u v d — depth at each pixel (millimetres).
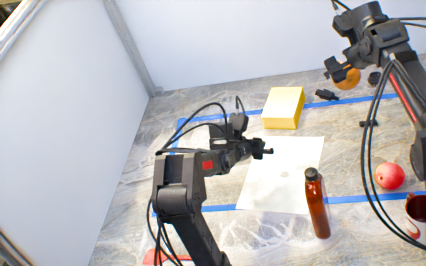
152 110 1897
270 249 1288
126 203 1569
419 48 1660
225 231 1373
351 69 1170
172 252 1026
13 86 1210
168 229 1440
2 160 1146
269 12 1652
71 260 1357
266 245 1300
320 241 1261
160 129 1796
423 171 835
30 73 1278
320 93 1649
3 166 1147
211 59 1824
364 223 1262
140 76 1894
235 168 1540
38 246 1233
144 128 1828
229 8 1665
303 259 1238
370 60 1030
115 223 1520
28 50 1280
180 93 1924
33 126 1266
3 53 1145
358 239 1233
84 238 1428
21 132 1220
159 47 1822
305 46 1723
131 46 1801
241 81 1863
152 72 1910
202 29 1739
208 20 1710
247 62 1808
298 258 1244
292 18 1655
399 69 861
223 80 1884
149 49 1836
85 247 1428
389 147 1419
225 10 1673
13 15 1232
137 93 1866
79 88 1490
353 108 1579
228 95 1824
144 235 1450
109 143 1625
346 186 1363
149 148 1735
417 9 1564
